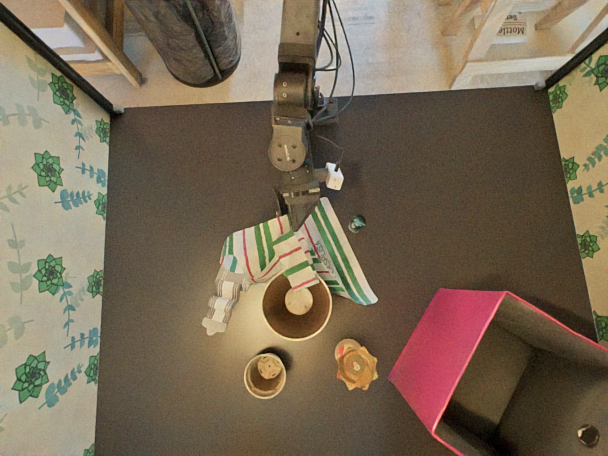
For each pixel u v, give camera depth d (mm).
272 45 1933
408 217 856
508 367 781
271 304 732
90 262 787
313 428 771
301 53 514
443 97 913
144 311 816
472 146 889
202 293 823
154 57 1919
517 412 723
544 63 1712
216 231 850
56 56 695
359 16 1965
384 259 837
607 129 749
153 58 1918
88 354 762
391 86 1888
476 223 853
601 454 538
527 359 783
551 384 691
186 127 898
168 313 815
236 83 1892
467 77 1792
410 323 811
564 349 662
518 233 848
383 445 765
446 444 510
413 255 839
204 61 1675
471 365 784
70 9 1351
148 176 874
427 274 831
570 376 660
